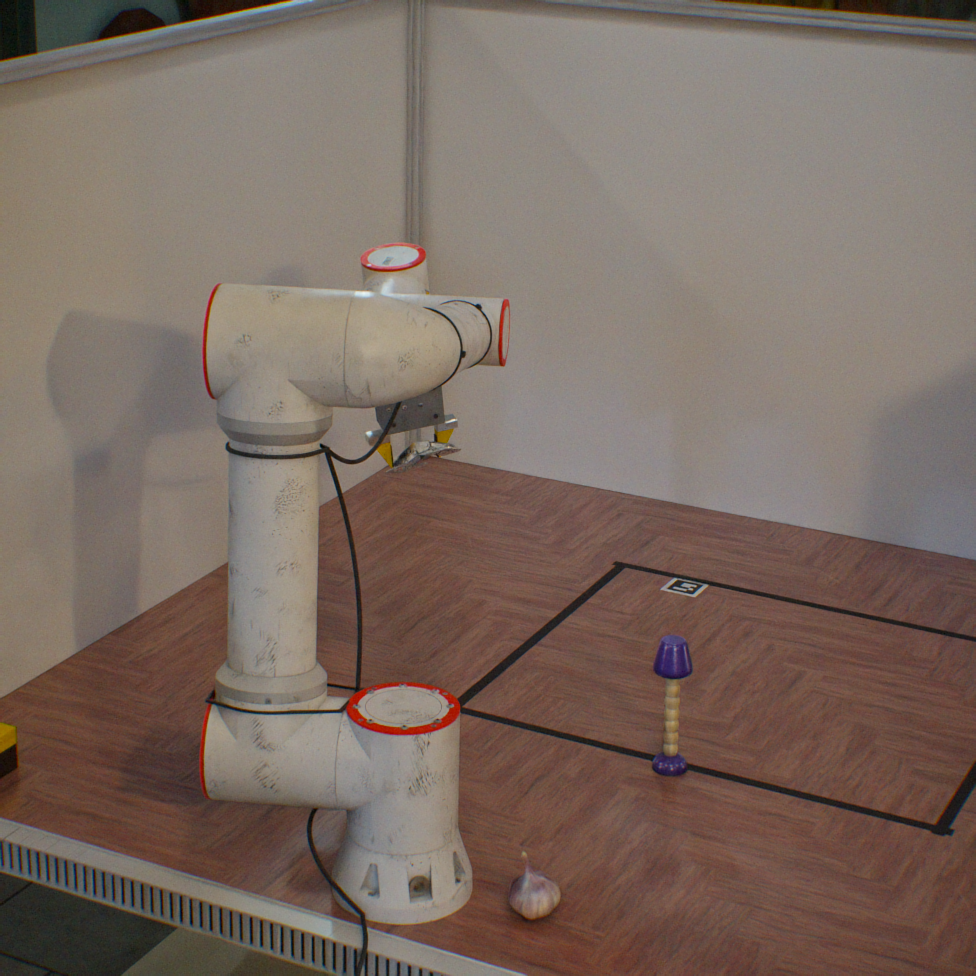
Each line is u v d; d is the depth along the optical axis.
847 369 3.141
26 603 2.659
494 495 3.356
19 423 2.582
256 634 2.135
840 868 2.302
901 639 2.870
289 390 2.067
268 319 2.057
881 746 2.574
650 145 3.173
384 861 2.171
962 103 2.943
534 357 3.375
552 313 3.336
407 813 2.151
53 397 2.634
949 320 3.047
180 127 2.777
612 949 2.143
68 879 2.305
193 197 2.832
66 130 2.563
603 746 2.558
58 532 2.693
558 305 3.327
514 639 2.844
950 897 2.251
